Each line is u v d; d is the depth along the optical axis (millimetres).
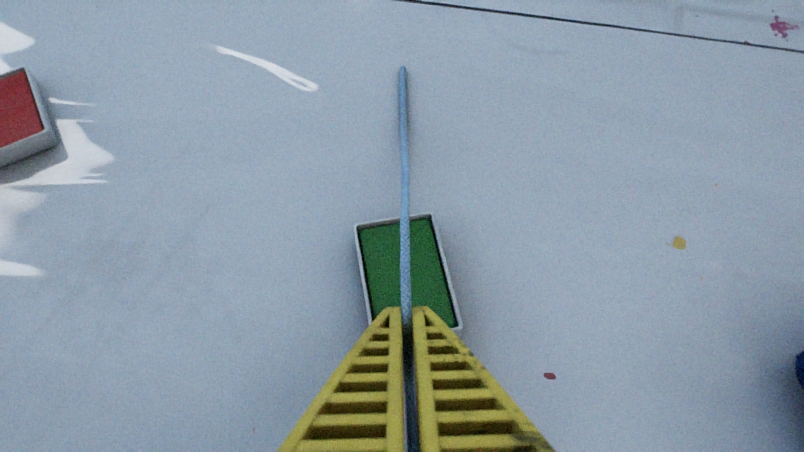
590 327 197
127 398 187
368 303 193
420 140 243
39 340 199
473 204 226
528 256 213
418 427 127
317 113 253
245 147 244
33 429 183
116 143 246
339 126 249
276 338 197
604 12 284
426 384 123
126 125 252
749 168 231
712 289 204
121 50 278
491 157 238
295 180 234
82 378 191
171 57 275
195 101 258
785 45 269
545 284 206
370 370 135
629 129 244
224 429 181
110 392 188
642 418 180
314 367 191
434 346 142
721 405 182
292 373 191
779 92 253
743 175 230
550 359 191
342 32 281
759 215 219
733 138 240
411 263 202
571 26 279
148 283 210
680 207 223
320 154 241
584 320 199
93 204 229
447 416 111
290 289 208
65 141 247
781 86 255
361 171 236
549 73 262
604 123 246
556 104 252
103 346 197
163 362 194
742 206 222
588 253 213
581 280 207
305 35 280
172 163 239
